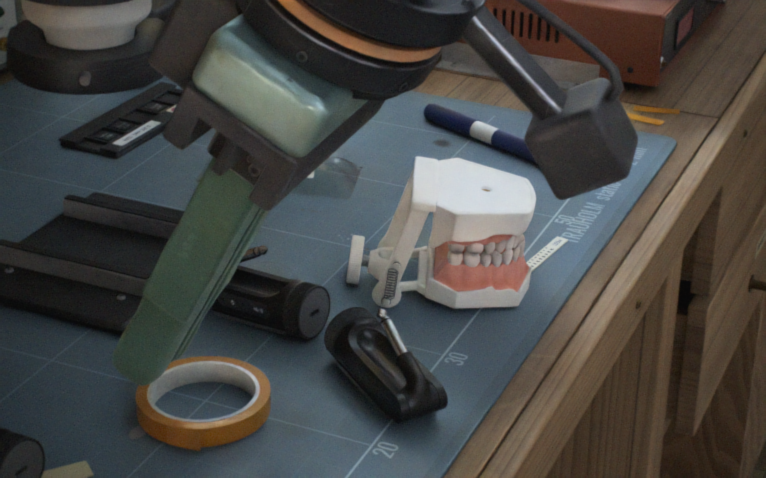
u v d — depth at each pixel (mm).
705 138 1202
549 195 1095
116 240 1006
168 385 860
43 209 1062
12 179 1104
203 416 840
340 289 968
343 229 1043
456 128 1186
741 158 1339
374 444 819
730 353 1504
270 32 427
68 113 1213
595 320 947
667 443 2011
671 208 1089
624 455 1377
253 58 423
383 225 1049
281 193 438
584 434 1385
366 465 802
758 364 2319
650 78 1268
